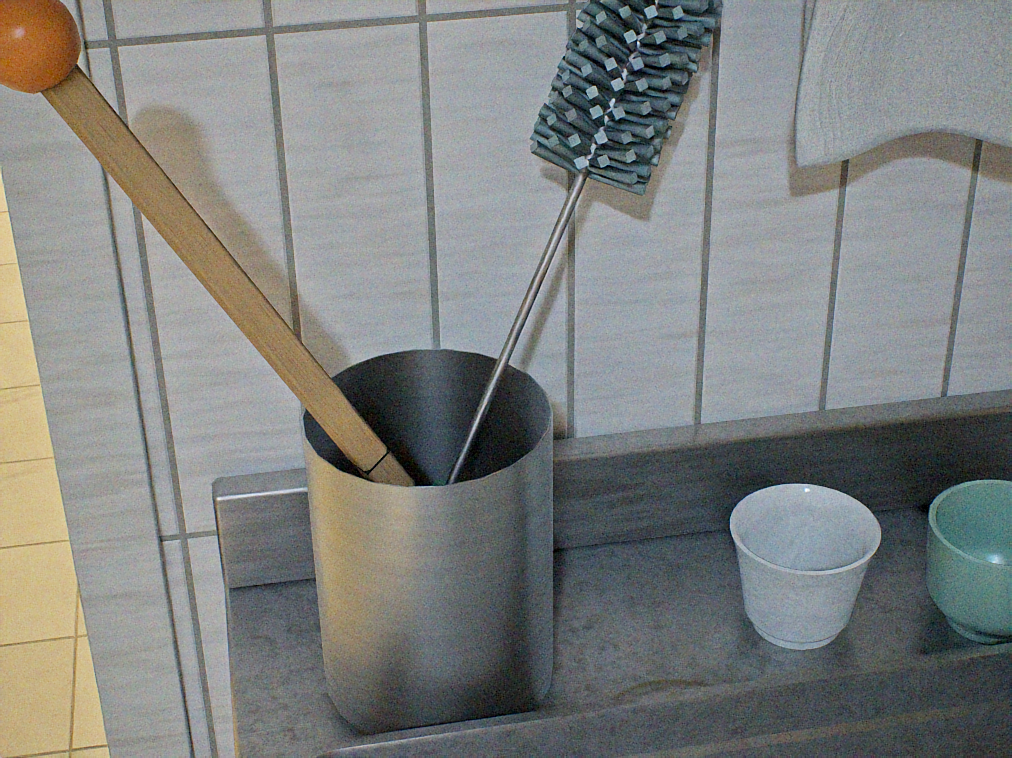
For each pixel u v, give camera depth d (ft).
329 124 2.663
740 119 2.773
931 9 2.503
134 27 2.535
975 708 2.713
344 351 2.877
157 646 3.099
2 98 2.529
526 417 2.678
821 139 2.543
